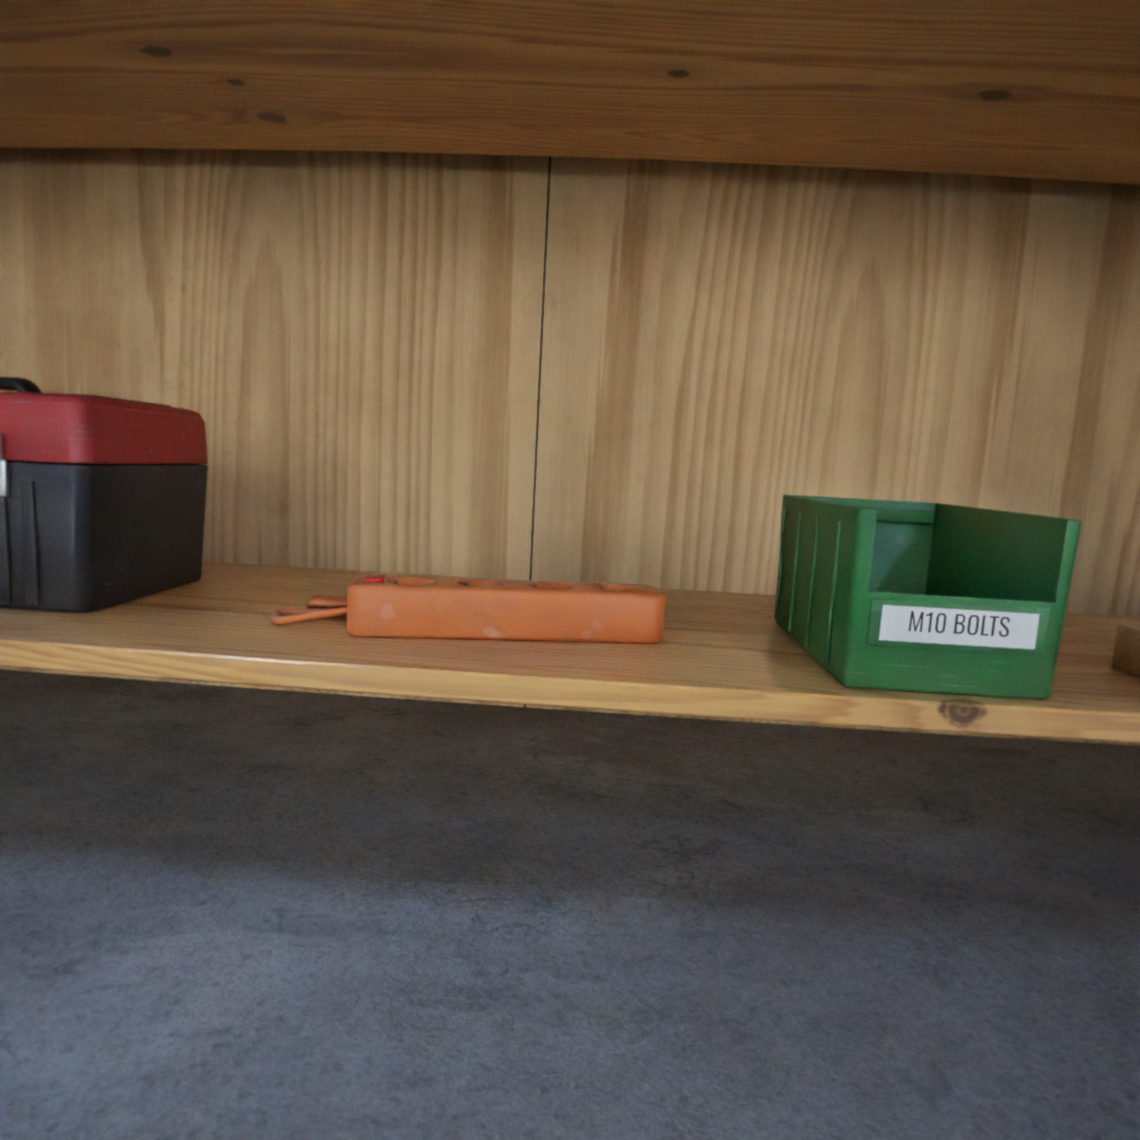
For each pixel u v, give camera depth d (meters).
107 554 0.656
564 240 1.007
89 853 0.643
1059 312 0.985
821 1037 0.476
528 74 0.729
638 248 1.003
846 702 0.516
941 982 0.533
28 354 1.067
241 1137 0.383
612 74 0.721
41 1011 0.459
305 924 0.565
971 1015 0.500
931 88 0.709
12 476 0.619
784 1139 0.399
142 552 0.707
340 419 1.056
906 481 1.025
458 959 0.535
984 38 0.621
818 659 0.597
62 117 0.865
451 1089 0.422
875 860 0.704
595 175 0.994
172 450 0.741
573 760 0.910
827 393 1.015
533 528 1.062
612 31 0.648
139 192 1.028
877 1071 0.449
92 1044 0.436
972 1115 0.418
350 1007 0.482
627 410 1.033
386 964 0.525
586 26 0.642
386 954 0.536
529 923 0.582
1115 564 1.025
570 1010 0.490
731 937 0.577
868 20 0.608
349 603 0.608
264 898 0.595
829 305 1.000
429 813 0.755
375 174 1.008
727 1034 0.475
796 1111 0.418
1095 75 0.663
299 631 0.620
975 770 0.938
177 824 0.703
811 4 0.592
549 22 0.639
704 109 0.783
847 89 0.722
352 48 0.695
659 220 0.997
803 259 0.994
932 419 1.012
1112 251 0.970
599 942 0.563
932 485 1.024
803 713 0.518
